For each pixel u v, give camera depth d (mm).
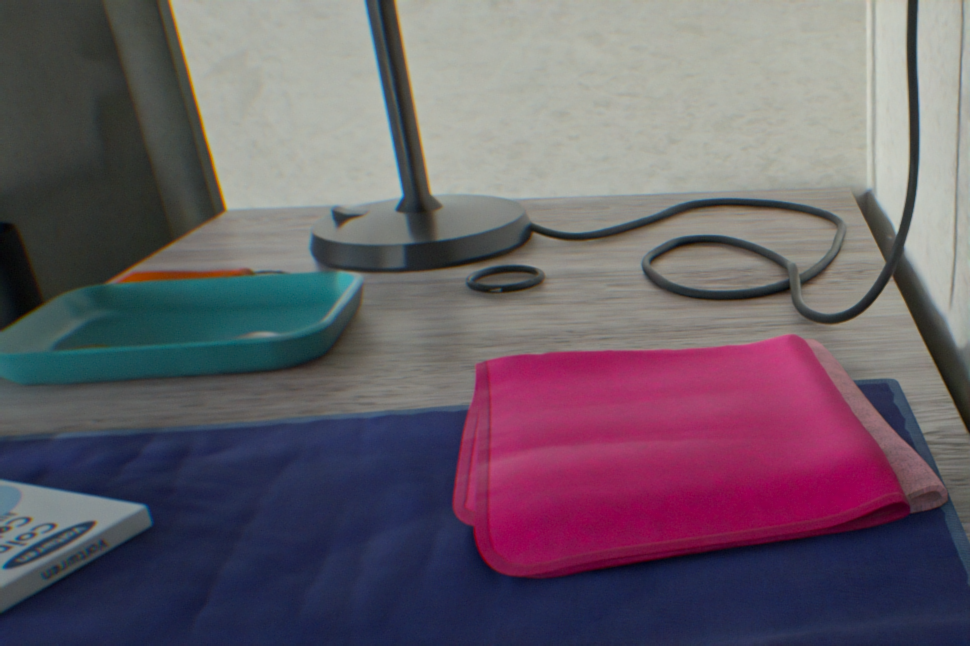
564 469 354
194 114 2954
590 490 341
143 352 453
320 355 482
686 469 354
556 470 354
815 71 757
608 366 430
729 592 313
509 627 298
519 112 748
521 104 746
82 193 2687
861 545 335
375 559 330
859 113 772
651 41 737
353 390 453
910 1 437
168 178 3036
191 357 458
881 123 703
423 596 312
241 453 398
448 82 734
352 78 727
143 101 2942
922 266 580
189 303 536
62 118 2624
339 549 336
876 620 293
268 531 346
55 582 321
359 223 627
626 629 297
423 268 603
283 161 745
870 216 788
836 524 337
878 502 339
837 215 705
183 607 308
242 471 385
